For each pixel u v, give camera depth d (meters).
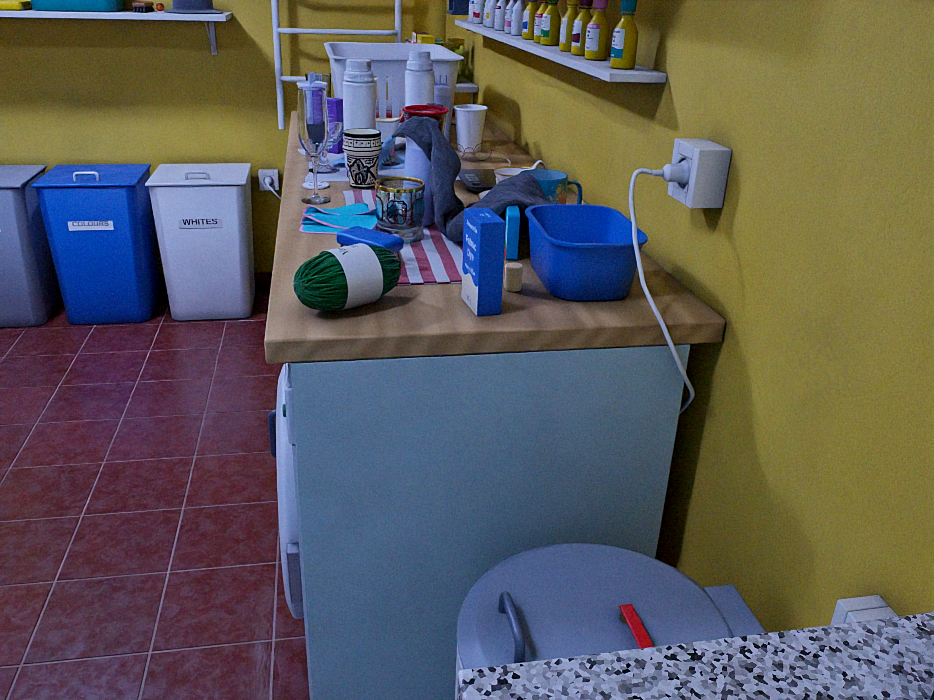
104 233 3.050
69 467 2.293
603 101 1.537
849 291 0.843
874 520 0.819
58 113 3.177
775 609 1.013
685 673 0.547
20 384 2.731
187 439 2.451
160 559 1.952
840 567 0.878
